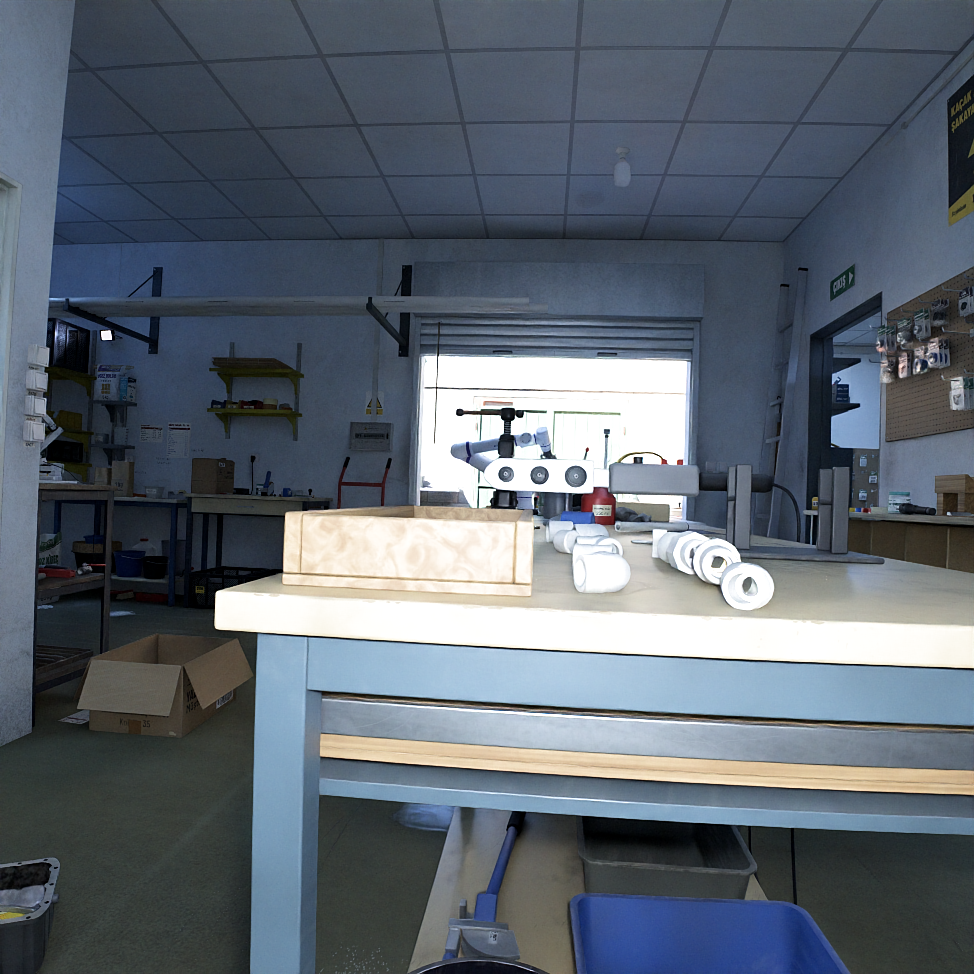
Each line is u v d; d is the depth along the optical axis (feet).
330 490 17.303
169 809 5.888
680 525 4.795
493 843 4.542
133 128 12.040
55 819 5.561
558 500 6.601
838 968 2.560
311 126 11.902
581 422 27.619
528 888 4.013
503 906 3.821
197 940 4.153
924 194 10.019
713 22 8.835
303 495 15.712
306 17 9.039
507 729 1.477
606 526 5.314
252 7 8.844
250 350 17.572
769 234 15.977
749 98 10.534
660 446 27.193
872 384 26.477
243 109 11.393
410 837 5.624
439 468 27.992
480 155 12.815
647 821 4.694
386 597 1.349
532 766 1.497
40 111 7.230
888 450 11.023
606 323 16.497
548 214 15.420
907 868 5.257
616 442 27.475
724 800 1.453
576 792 1.478
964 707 1.270
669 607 1.347
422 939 3.496
